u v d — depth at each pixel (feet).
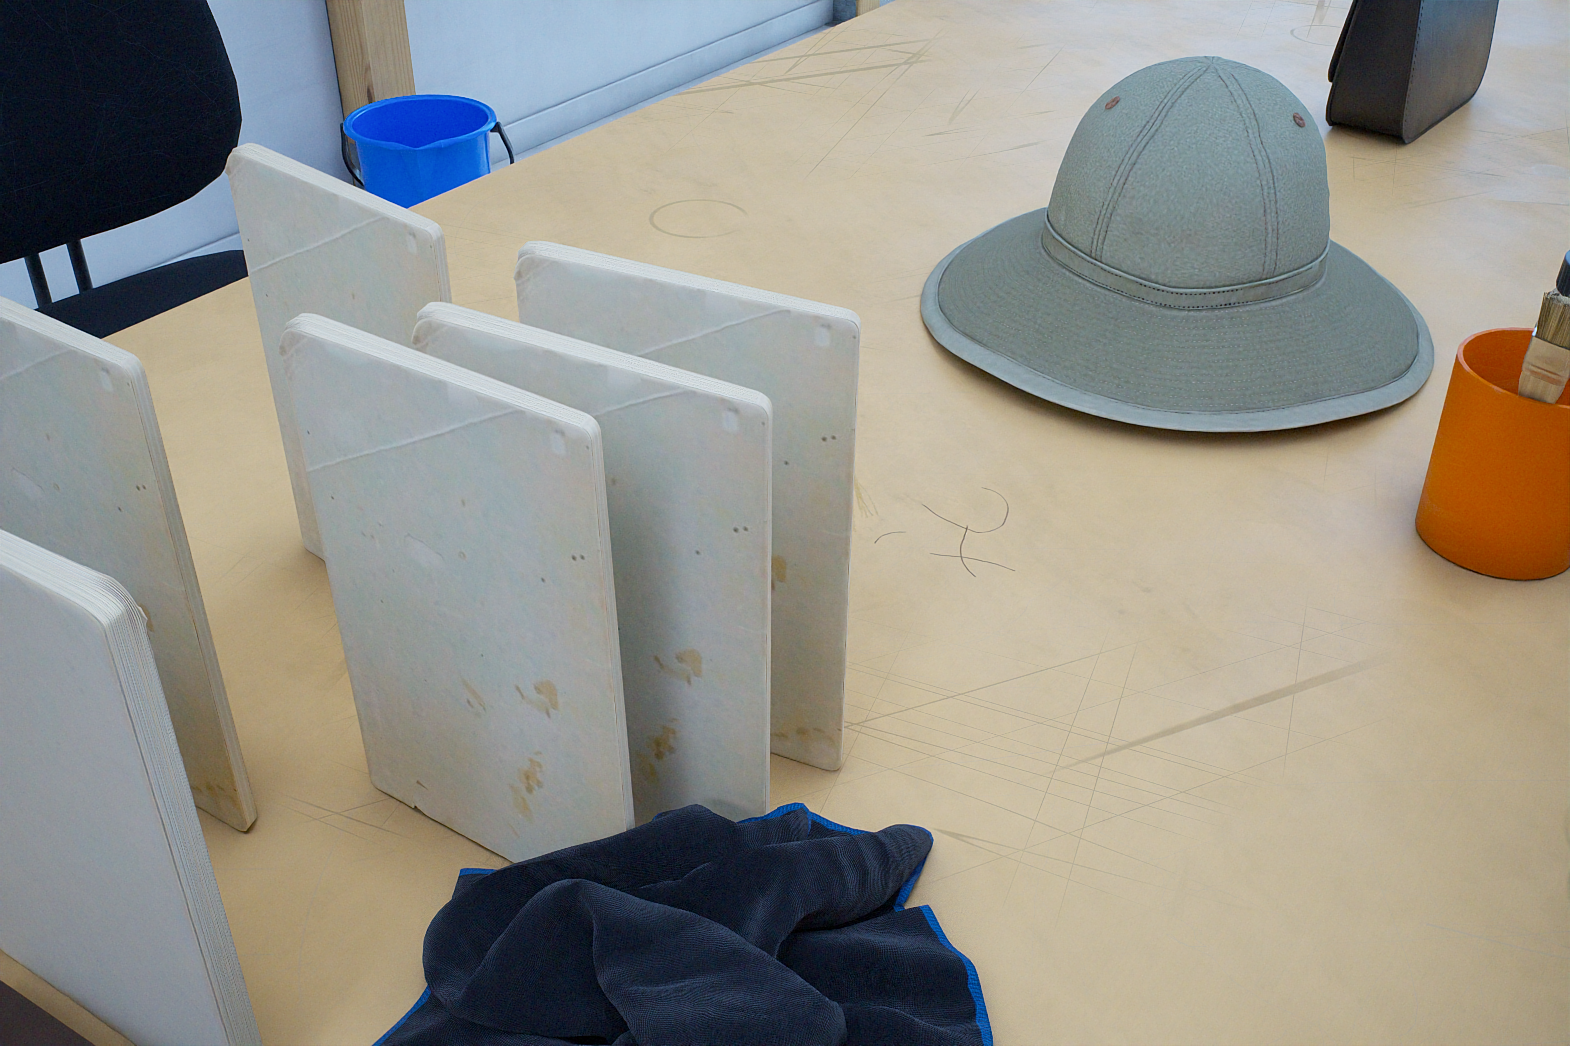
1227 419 2.815
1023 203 3.812
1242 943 1.858
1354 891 1.929
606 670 1.643
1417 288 3.417
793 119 4.315
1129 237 2.950
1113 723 2.191
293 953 1.833
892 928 1.839
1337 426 2.902
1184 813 2.042
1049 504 2.668
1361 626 2.385
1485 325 3.265
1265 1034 1.748
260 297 2.266
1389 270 3.496
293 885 1.923
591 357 1.635
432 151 8.799
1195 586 2.470
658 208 3.766
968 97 4.487
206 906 1.471
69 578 1.293
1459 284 3.436
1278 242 2.921
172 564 1.754
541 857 1.762
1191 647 2.338
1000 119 4.329
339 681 2.254
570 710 1.716
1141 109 2.965
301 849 1.974
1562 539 2.445
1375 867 1.963
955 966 1.783
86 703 1.346
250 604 2.409
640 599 1.780
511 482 1.586
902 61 4.769
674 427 1.620
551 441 1.518
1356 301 3.111
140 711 1.321
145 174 5.262
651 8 11.803
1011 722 2.191
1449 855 1.982
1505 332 2.516
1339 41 4.103
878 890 1.811
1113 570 2.505
